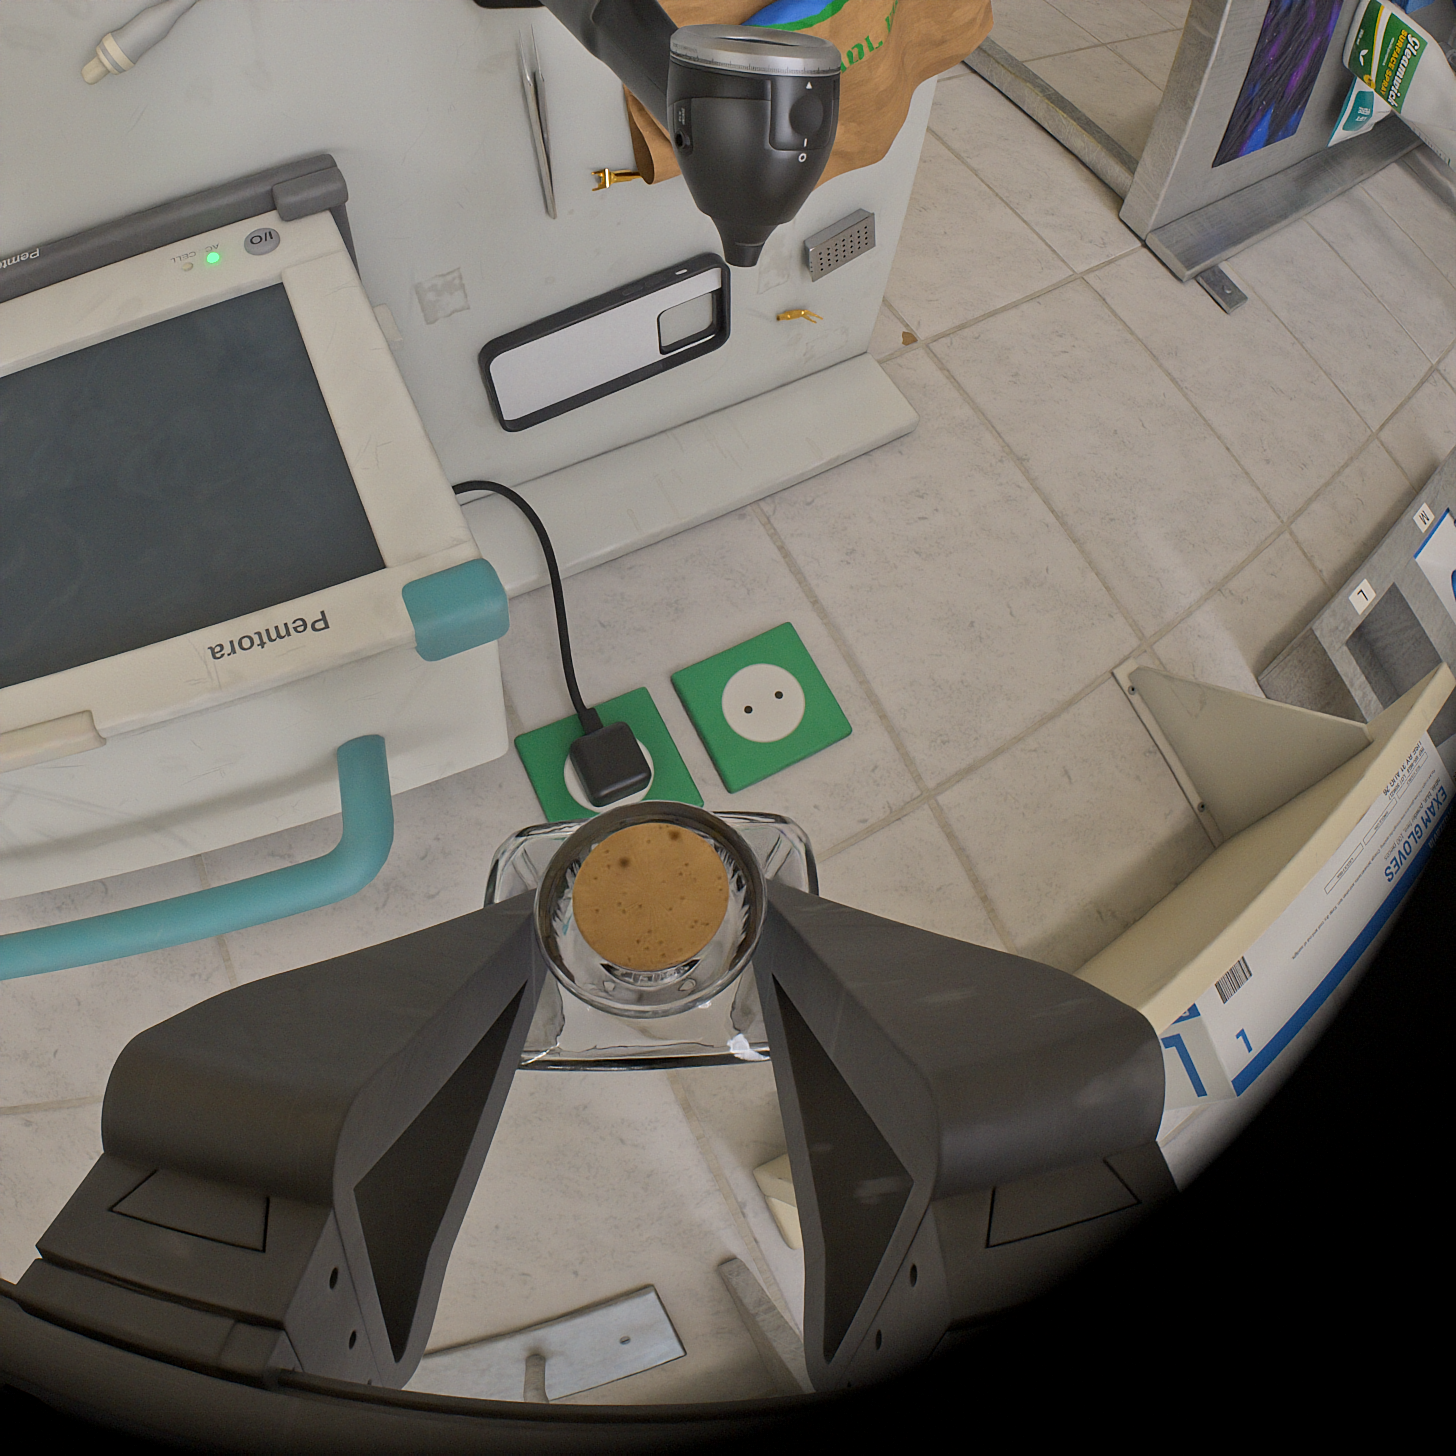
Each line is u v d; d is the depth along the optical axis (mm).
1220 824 415
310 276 383
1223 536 554
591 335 563
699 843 94
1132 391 653
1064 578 562
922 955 75
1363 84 702
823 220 567
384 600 287
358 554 305
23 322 385
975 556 585
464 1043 82
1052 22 1032
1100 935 401
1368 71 649
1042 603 553
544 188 476
